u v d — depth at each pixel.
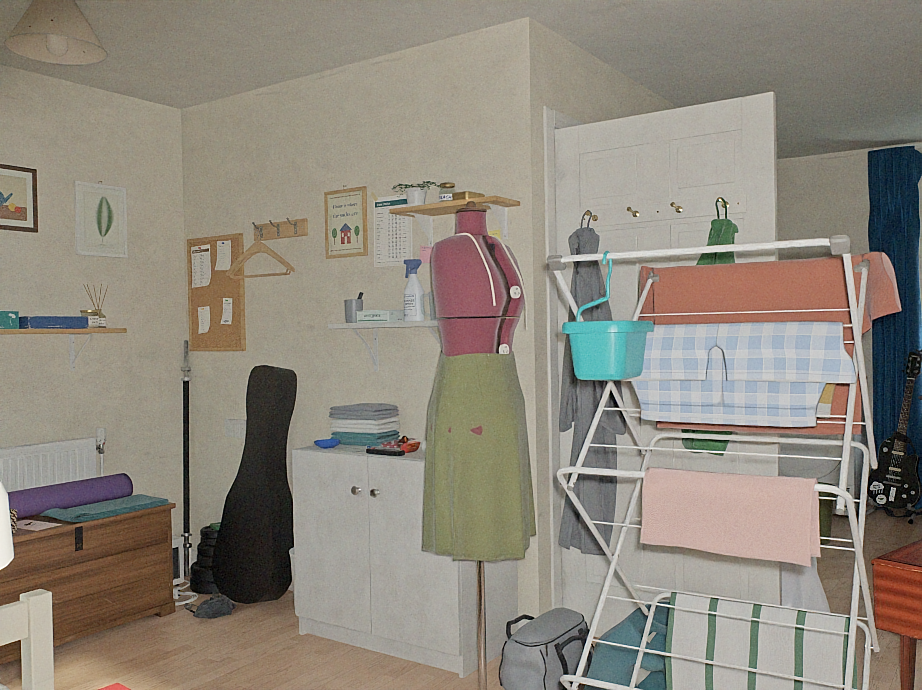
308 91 3.785
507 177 3.195
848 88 4.155
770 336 1.589
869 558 4.262
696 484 1.500
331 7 3.004
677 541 1.516
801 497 1.409
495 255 2.405
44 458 3.615
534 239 3.150
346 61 3.601
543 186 3.211
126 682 2.897
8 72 3.581
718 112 2.904
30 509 3.356
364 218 3.590
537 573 3.160
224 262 4.125
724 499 1.471
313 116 3.771
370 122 3.580
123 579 3.425
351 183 3.650
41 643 1.637
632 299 3.105
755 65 3.761
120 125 4.021
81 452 3.756
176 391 4.274
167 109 4.240
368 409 3.340
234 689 2.823
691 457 2.990
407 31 3.257
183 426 4.243
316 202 3.773
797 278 1.967
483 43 3.243
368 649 3.159
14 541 3.046
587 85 3.537
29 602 1.622
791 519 1.419
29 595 1.633
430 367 3.427
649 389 1.754
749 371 1.603
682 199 2.984
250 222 4.026
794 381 1.561
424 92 3.411
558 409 3.269
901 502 5.096
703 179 2.942
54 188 3.747
